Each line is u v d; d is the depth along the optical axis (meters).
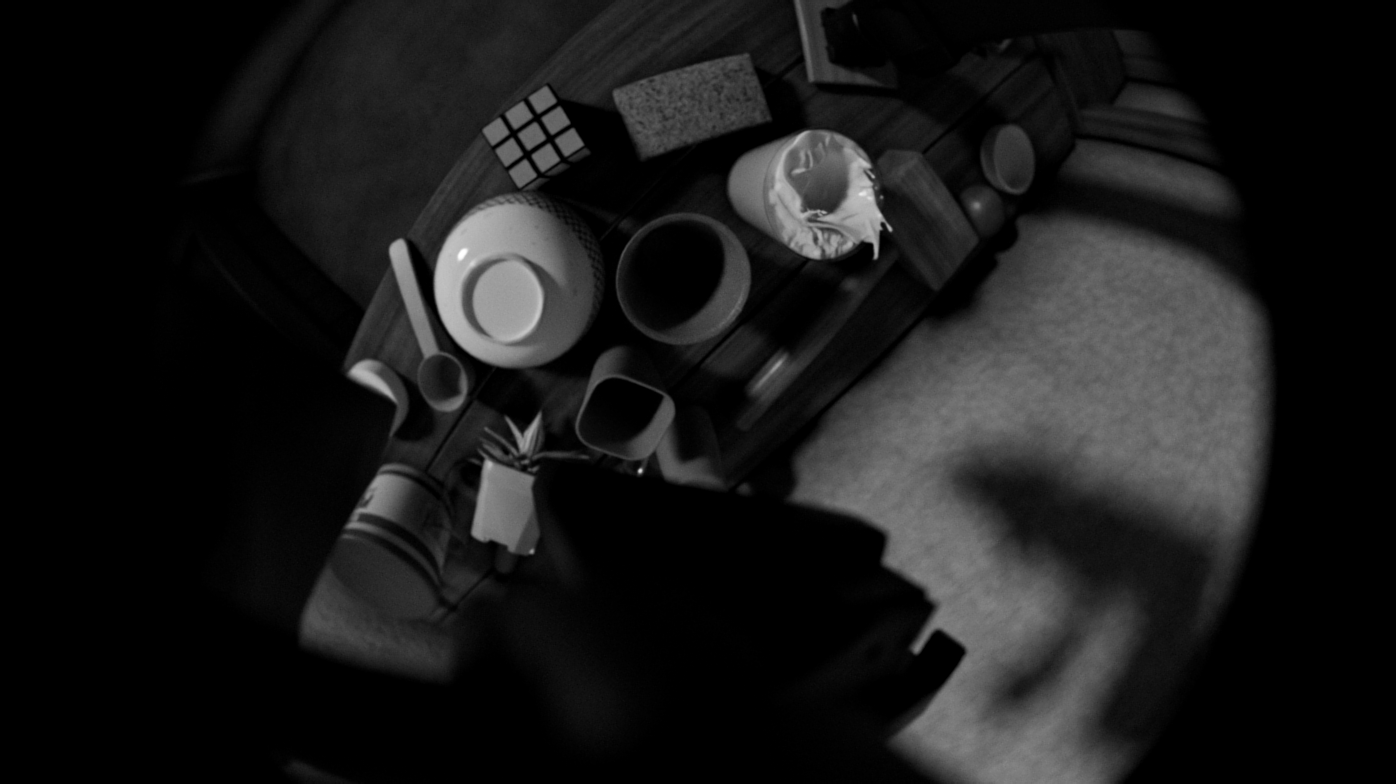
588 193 0.302
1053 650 0.160
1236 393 0.108
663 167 0.304
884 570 0.059
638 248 0.296
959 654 0.062
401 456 0.376
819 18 0.243
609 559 0.071
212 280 0.454
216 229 0.472
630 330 0.367
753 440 0.452
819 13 0.241
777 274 0.367
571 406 0.391
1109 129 0.272
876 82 0.278
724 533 0.056
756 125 0.275
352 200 0.828
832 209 0.241
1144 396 0.189
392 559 0.283
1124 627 0.127
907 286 0.397
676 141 0.271
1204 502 0.113
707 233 0.272
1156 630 0.104
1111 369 0.224
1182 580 0.105
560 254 0.271
